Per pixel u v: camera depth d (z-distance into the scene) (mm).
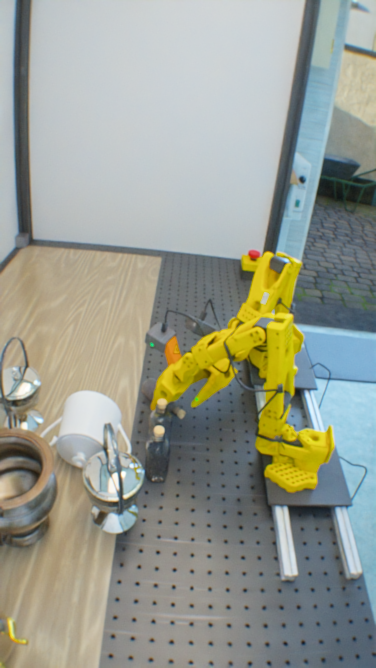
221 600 525
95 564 544
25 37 1019
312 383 893
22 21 992
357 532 1461
